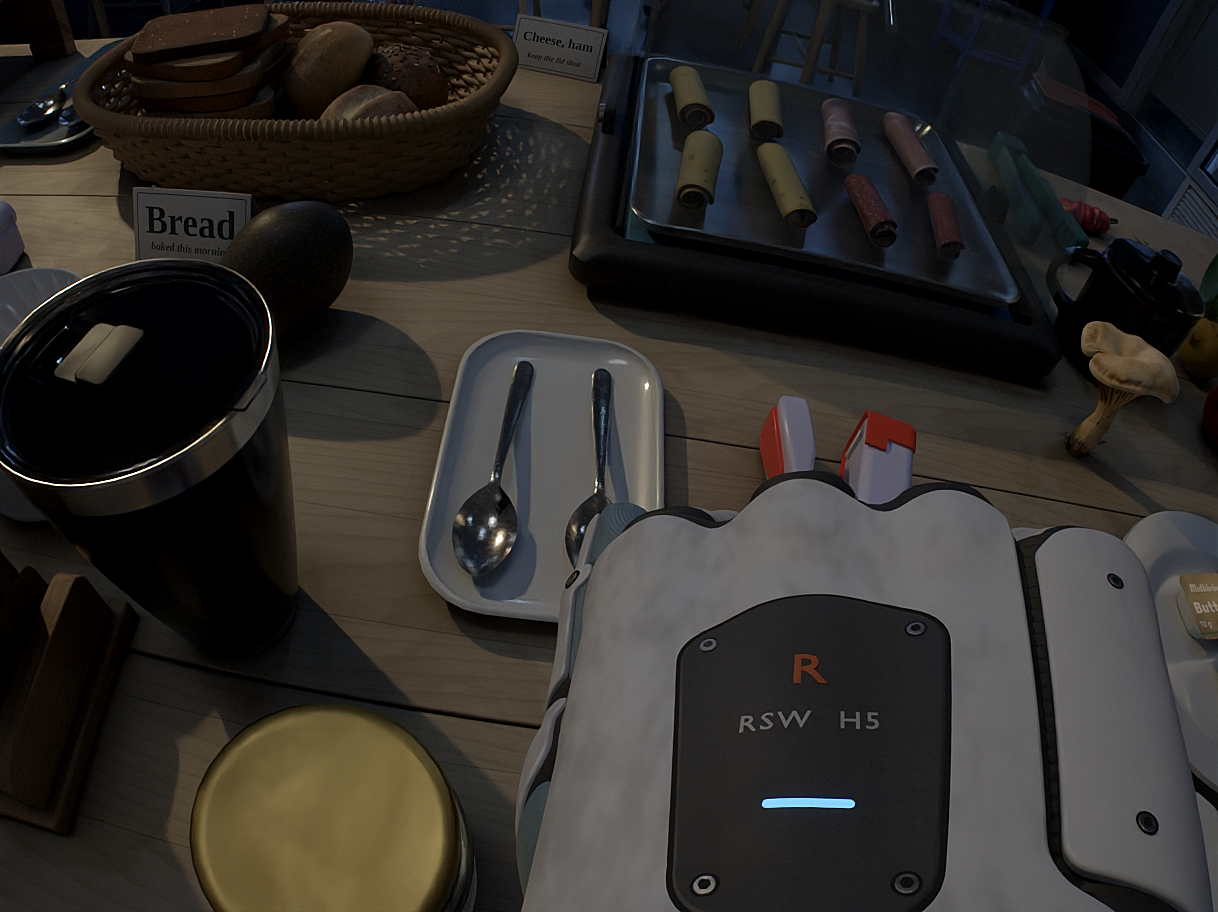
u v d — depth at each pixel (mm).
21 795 210
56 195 464
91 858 228
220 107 466
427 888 159
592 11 2097
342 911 153
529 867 78
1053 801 56
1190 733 295
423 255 451
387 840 165
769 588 89
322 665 291
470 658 302
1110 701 61
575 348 403
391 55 512
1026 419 434
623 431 377
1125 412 458
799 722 69
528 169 525
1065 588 75
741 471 378
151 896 225
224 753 170
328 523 330
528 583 320
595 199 446
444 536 326
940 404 430
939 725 64
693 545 103
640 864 61
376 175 464
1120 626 69
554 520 341
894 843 55
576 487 353
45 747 227
